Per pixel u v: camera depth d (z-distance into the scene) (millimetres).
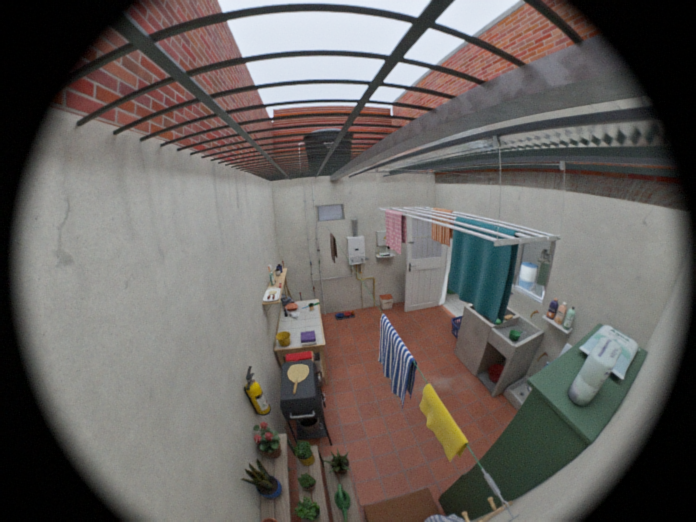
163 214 663
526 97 283
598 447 184
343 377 2877
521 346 1898
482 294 1330
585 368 406
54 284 188
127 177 429
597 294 1278
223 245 1339
